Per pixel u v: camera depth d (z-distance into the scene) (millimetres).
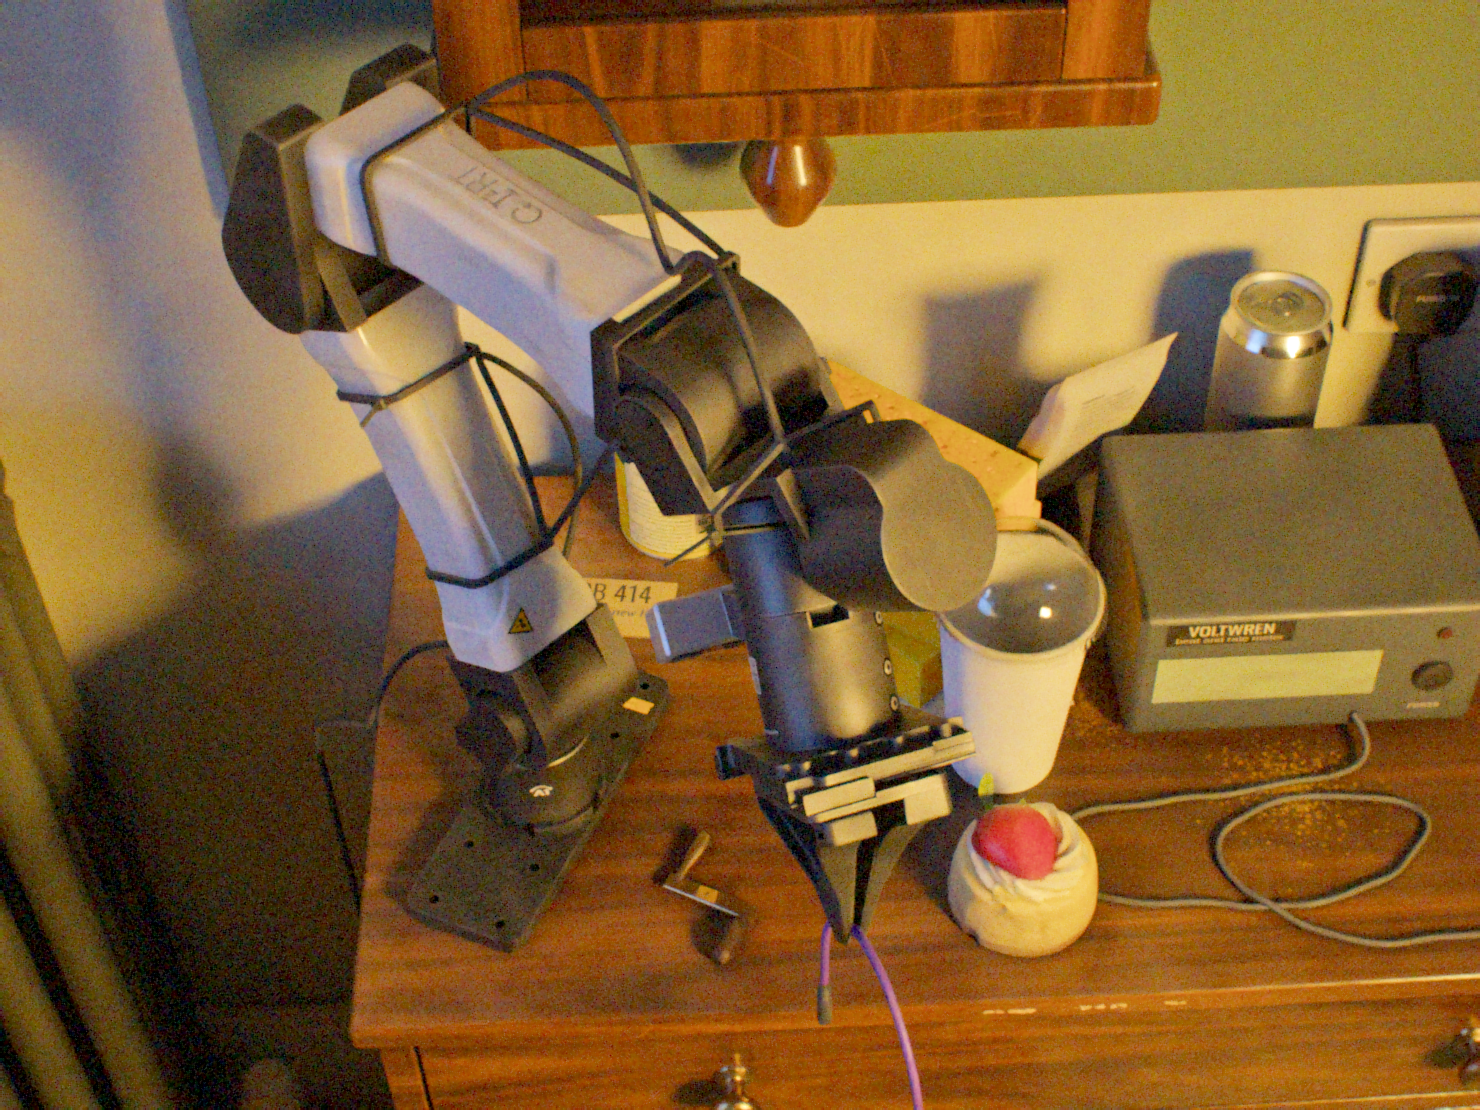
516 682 1096
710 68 1043
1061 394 1232
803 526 845
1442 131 1265
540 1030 1144
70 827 1503
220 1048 1917
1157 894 1187
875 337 1386
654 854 1213
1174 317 1384
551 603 1107
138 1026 1615
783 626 880
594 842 1220
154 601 1531
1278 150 1271
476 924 1170
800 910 1185
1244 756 1252
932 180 1277
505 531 1084
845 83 1052
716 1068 1201
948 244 1335
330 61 1202
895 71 1048
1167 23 1206
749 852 1213
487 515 1076
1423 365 1421
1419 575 1204
